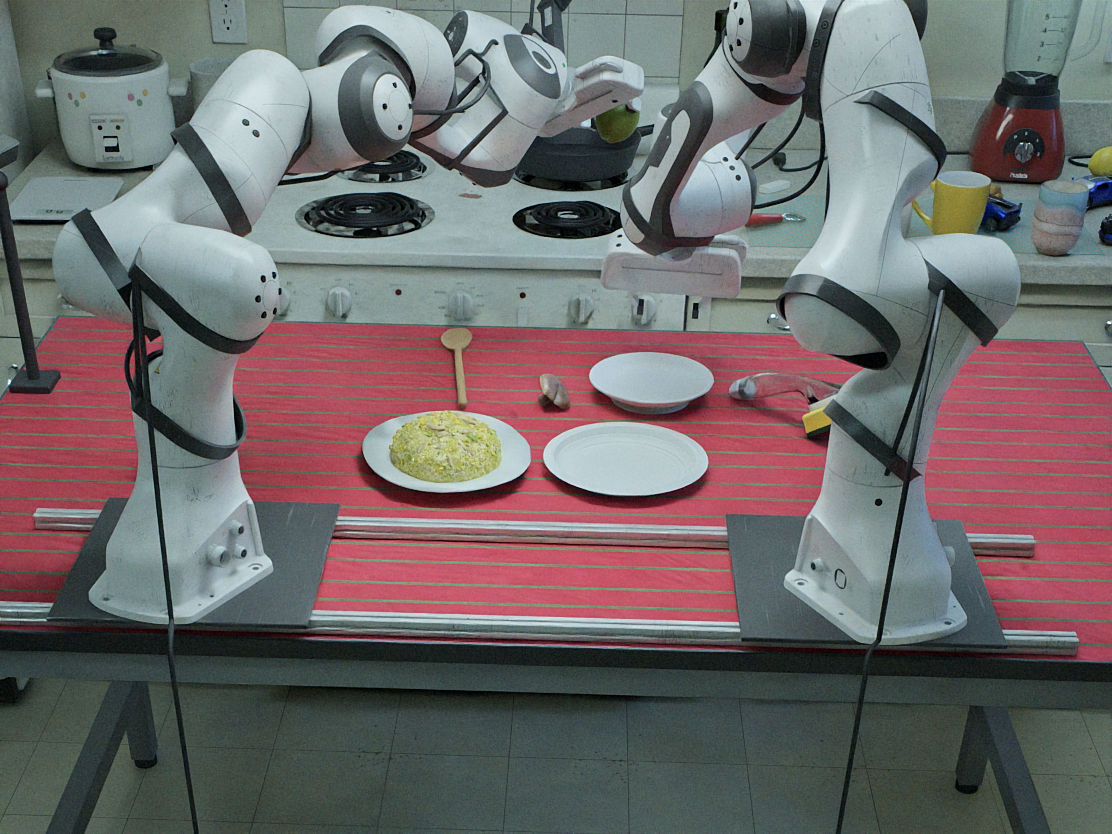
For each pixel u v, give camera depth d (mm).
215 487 1796
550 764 3086
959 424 2280
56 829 2558
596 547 1986
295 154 1803
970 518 2057
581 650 1806
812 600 1823
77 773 2675
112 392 2334
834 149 1649
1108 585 1927
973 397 2354
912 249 1631
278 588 1847
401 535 1991
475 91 3067
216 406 1748
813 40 1640
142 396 1723
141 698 2959
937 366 1685
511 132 2129
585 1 3001
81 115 2884
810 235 2738
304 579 1864
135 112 2889
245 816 2948
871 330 1618
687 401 2269
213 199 1702
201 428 1751
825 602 1818
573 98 2256
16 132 3063
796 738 3163
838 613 1800
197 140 1688
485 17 2126
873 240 1611
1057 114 2918
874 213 1614
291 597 1831
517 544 1990
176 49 3087
